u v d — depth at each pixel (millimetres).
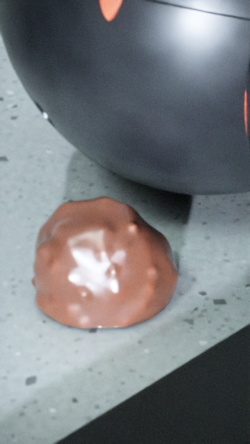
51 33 235
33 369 237
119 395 232
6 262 266
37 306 251
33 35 239
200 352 242
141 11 223
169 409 223
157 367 238
